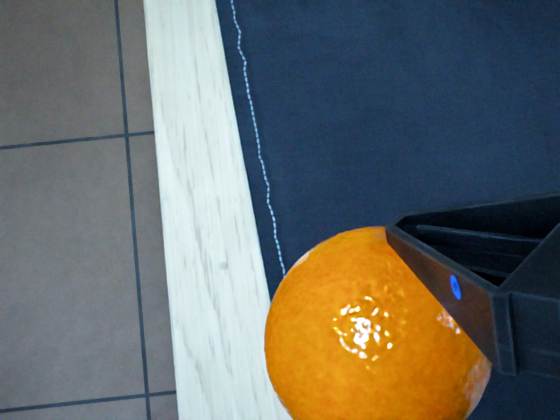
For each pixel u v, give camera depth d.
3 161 1.604
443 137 0.691
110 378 1.527
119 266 1.566
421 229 0.444
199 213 0.681
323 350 0.446
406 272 0.450
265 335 0.473
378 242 0.460
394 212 0.679
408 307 0.443
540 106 0.695
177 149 0.691
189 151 0.690
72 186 1.595
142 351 1.536
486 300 0.373
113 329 1.544
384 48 0.706
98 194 1.592
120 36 1.652
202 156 0.690
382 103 0.696
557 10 0.712
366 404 0.445
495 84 0.700
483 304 0.377
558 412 0.649
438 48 0.706
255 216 0.678
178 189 0.684
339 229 0.676
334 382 0.446
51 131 1.615
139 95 1.629
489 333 0.379
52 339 1.540
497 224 0.439
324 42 0.706
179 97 0.699
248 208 0.681
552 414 0.649
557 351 0.368
